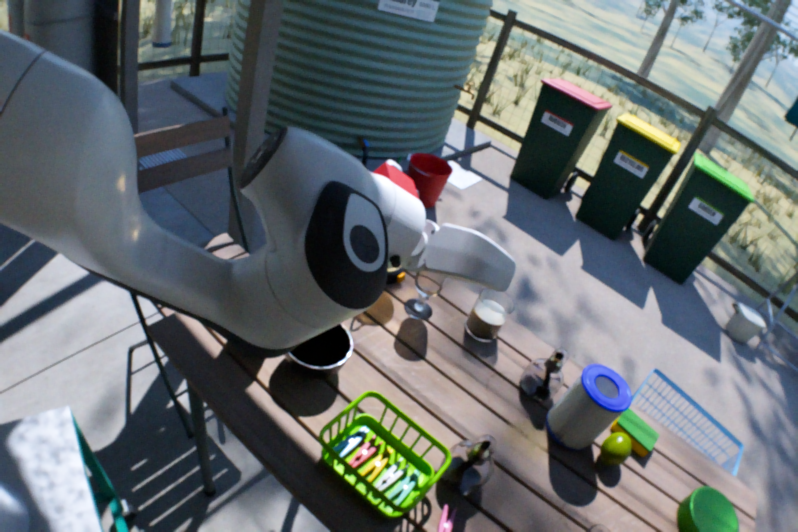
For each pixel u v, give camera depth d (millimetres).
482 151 3902
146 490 1111
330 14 2381
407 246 451
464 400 812
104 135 221
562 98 3057
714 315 2857
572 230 3187
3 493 466
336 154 391
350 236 343
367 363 832
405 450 689
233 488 1210
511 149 4179
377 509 594
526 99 6223
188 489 1160
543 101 3160
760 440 1952
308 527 1186
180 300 350
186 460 1227
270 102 2794
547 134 3247
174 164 1124
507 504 663
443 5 2467
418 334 914
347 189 365
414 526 612
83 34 1707
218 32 4981
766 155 2771
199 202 2231
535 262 2685
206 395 670
